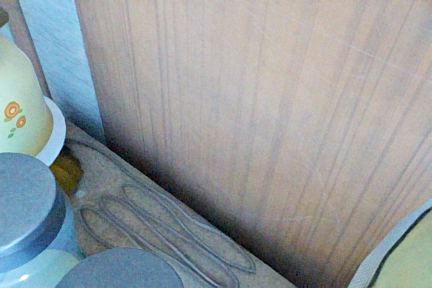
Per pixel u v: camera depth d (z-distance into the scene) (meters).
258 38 0.310
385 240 0.143
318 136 0.329
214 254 0.444
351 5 0.252
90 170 0.511
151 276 0.253
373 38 0.255
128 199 0.482
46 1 0.474
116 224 0.461
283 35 0.294
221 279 0.431
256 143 0.382
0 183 0.290
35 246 0.279
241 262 0.444
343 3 0.254
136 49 0.417
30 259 0.282
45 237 0.283
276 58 0.310
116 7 0.399
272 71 0.320
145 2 0.368
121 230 0.457
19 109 0.372
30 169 0.298
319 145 0.334
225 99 0.374
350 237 0.375
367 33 0.255
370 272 0.129
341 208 0.360
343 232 0.377
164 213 0.477
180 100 0.420
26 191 0.287
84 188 0.494
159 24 0.373
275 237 0.456
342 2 0.254
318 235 0.404
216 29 0.332
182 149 0.473
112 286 0.248
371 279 0.125
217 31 0.333
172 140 0.476
